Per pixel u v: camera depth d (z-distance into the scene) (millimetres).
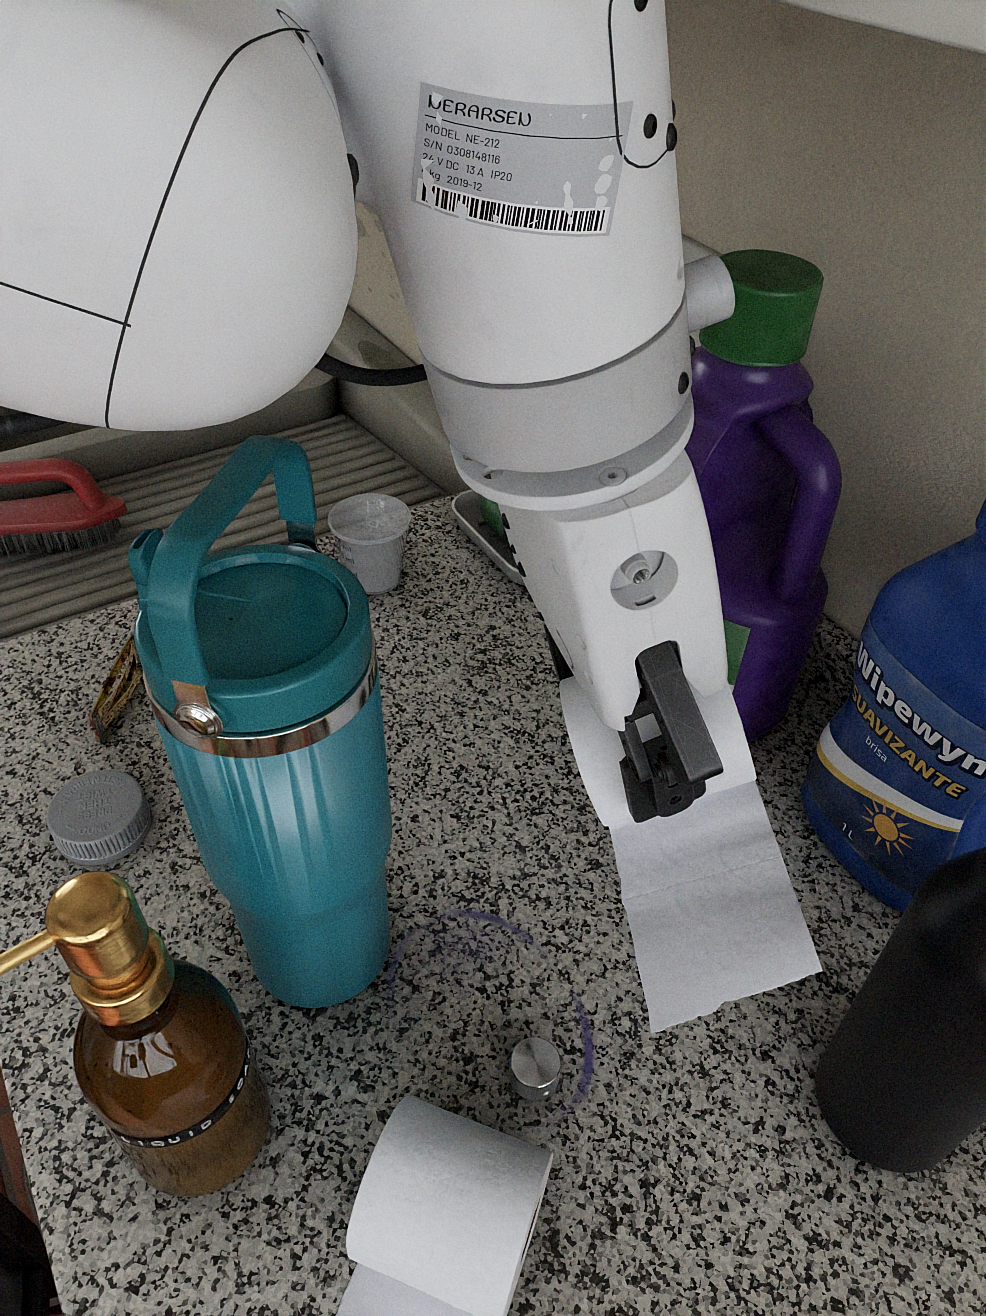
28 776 594
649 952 378
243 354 167
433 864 555
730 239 607
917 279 504
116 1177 429
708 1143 446
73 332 157
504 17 176
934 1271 409
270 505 959
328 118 171
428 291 229
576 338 228
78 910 301
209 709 314
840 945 522
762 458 536
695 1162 439
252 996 493
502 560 730
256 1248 410
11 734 619
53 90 134
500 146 194
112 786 563
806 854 566
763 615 546
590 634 289
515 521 302
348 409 1136
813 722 644
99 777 568
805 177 541
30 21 130
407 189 209
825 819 558
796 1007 496
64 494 915
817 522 510
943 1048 355
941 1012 346
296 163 154
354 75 196
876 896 540
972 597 420
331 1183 429
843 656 625
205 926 522
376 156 209
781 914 370
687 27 575
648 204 215
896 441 553
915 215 492
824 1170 438
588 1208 424
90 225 145
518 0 175
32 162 138
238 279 157
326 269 166
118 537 919
